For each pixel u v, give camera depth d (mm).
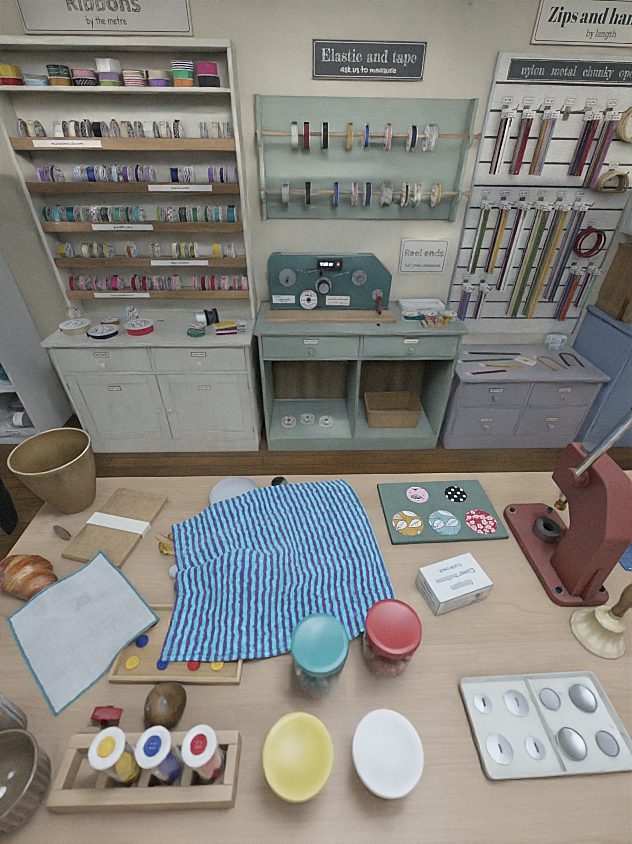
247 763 516
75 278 2123
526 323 2419
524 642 646
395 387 2679
